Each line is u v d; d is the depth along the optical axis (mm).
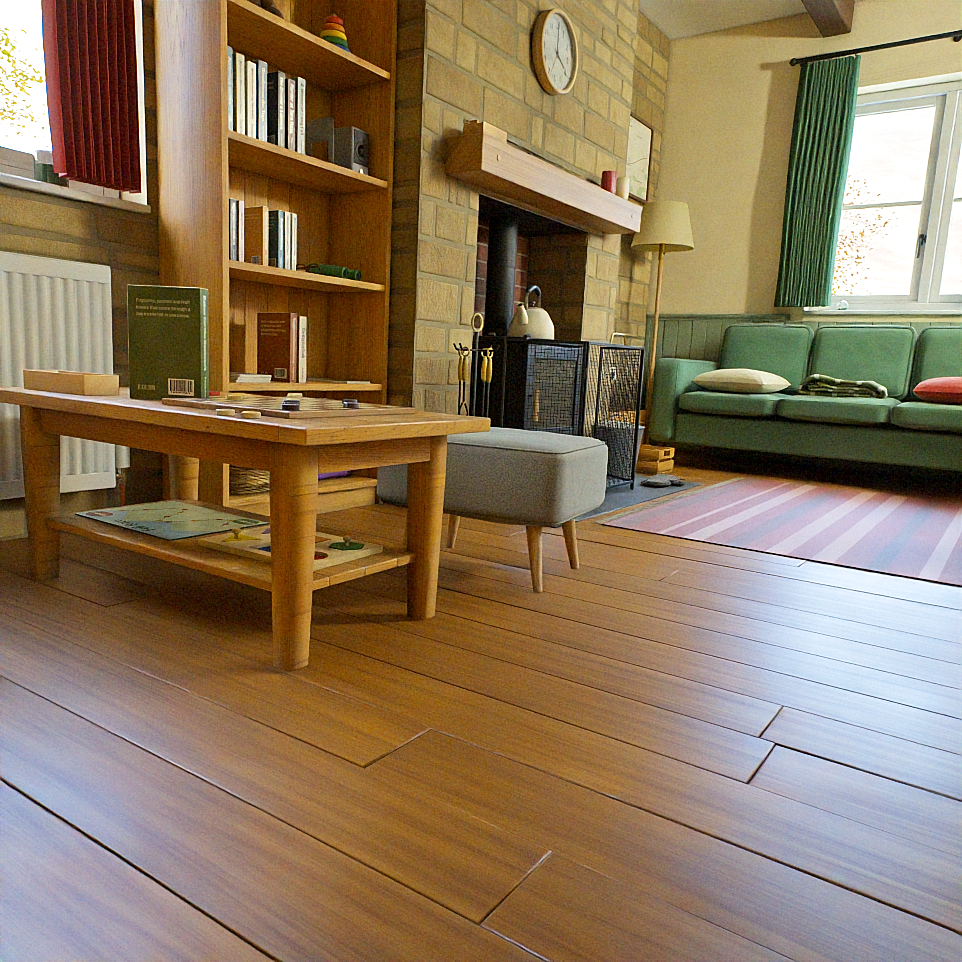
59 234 2125
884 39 4444
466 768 1051
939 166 4462
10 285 1945
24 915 752
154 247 2348
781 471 4481
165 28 2235
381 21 2655
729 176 4970
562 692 1303
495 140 2738
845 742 1181
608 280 3927
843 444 3931
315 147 2780
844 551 2457
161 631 1494
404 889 806
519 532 2517
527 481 1787
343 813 932
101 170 2090
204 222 2225
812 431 4005
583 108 3518
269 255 2458
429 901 790
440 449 1589
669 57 5113
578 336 3775
